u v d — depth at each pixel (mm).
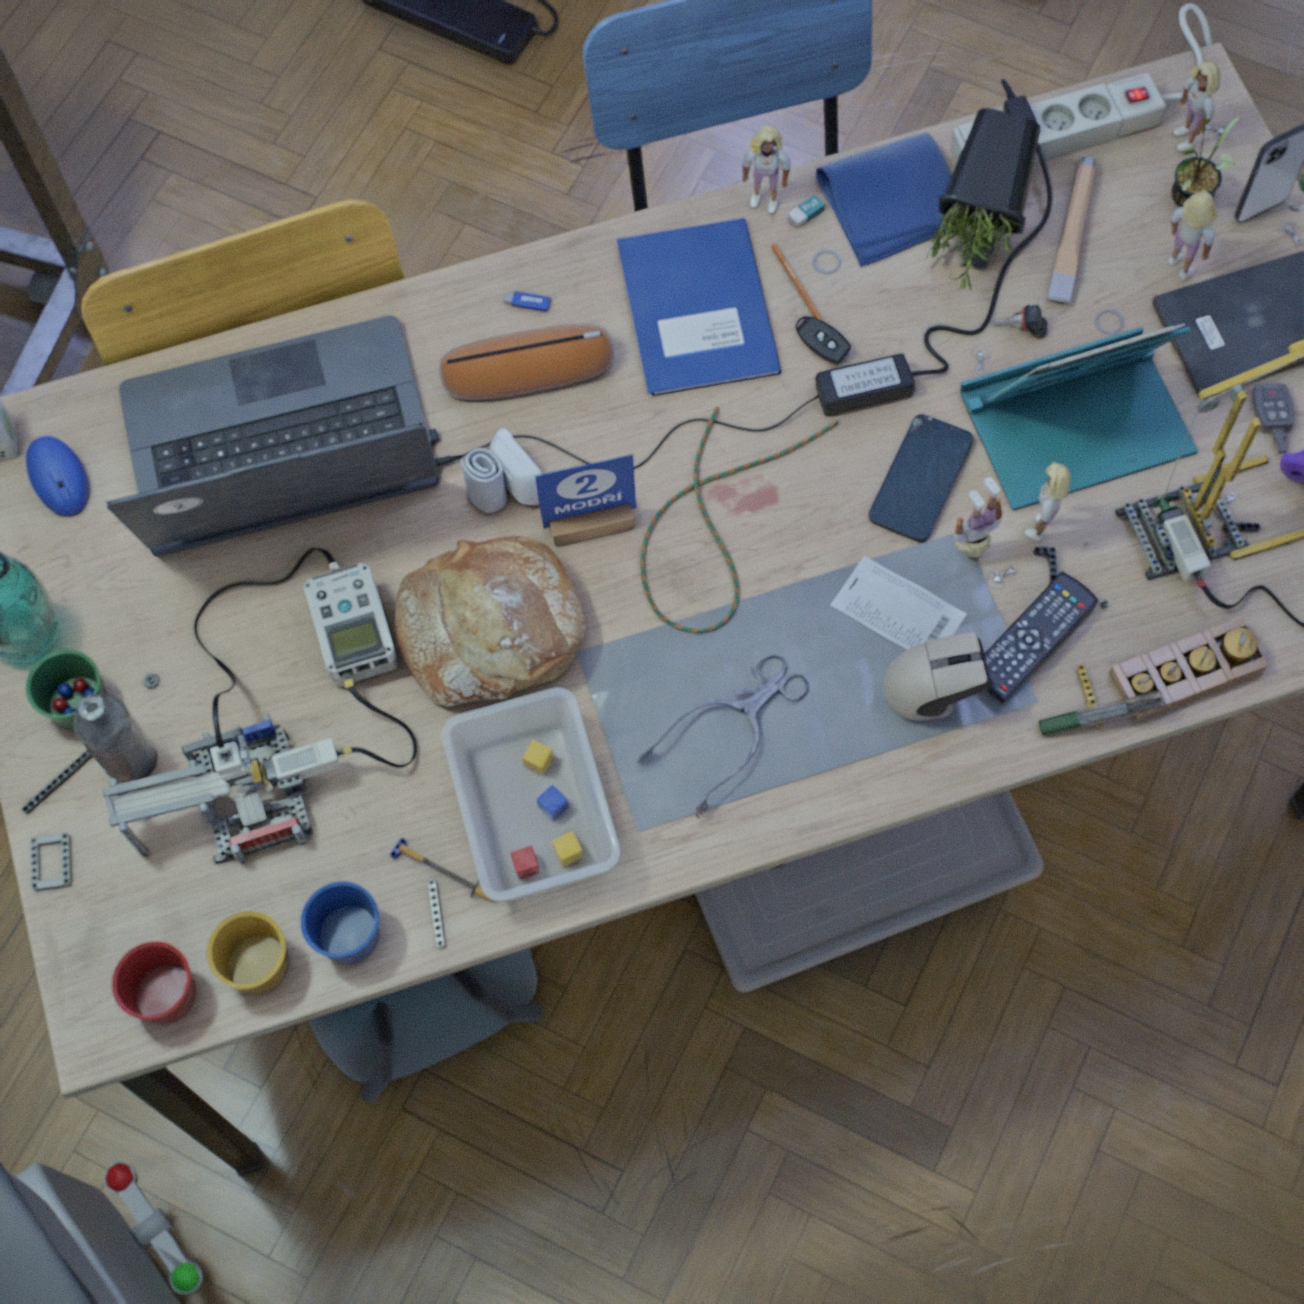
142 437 2301
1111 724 2148
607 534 2251
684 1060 2737
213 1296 2630
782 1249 2636
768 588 2222
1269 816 2853
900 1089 2714
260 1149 2704
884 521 2242
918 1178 2667
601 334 2299
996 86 3370
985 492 2262
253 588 2238
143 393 2324
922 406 2308
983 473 2272
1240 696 2157
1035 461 2269
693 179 3311
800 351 2341
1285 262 2354
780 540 2245
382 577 2239
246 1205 2675
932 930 2800
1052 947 2786
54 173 2942
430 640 2121
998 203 2296
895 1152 2681
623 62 2457
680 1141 2694
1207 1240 2626
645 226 2415
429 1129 2709
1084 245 2389
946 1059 2728
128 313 2321
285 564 2249
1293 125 3323
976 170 2303
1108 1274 2613
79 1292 1964
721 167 3319
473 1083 2732
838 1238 2639
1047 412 2294
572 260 2399
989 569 2224
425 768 2148
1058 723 2132
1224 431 2073
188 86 3413
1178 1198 2648
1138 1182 2658
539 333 2308
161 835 2126
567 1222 2656
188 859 2115
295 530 2265
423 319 2371
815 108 3361
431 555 2248
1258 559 2221
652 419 2310
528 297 2370
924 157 2421
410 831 2121
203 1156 2702
